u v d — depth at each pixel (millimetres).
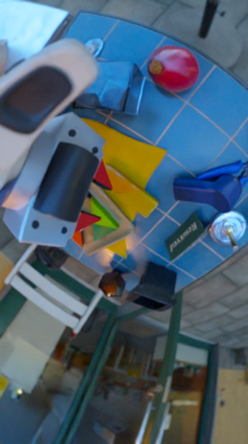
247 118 187
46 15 162
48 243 116
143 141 266
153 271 379
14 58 245
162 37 150
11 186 76
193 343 2043
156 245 373
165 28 447
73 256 482
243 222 272
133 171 299
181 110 219
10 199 85
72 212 106
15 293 1343
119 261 435
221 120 206
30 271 705
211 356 1962
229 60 459
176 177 283
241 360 1903
